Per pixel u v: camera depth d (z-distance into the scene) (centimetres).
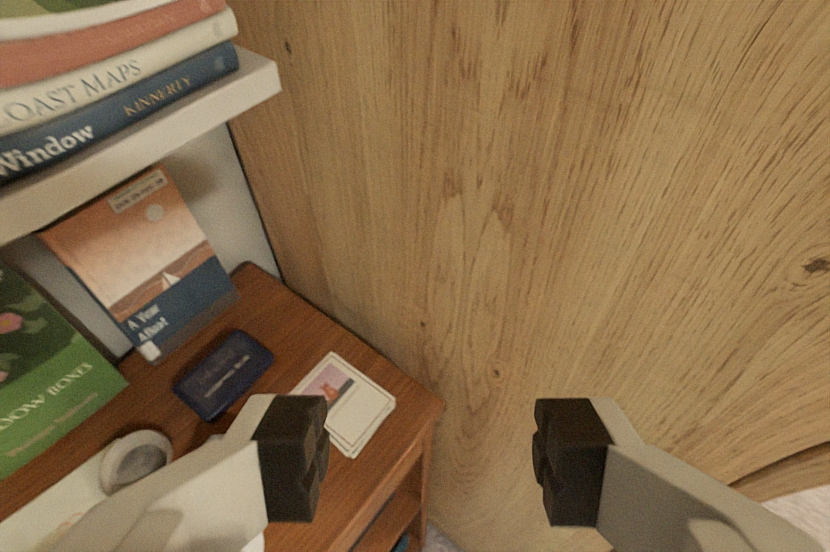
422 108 32.3
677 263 27.2
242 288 62.5
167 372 54.6
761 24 18.4
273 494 8.3
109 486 46.1
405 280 48.8
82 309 50.5
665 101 22.2
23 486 46.9
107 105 25.4
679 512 6.7
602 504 8.0
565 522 8.3
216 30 28.3
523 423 51.8
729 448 33.8
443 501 95.5
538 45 24.4
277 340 57.2
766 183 21.5
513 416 52.3
